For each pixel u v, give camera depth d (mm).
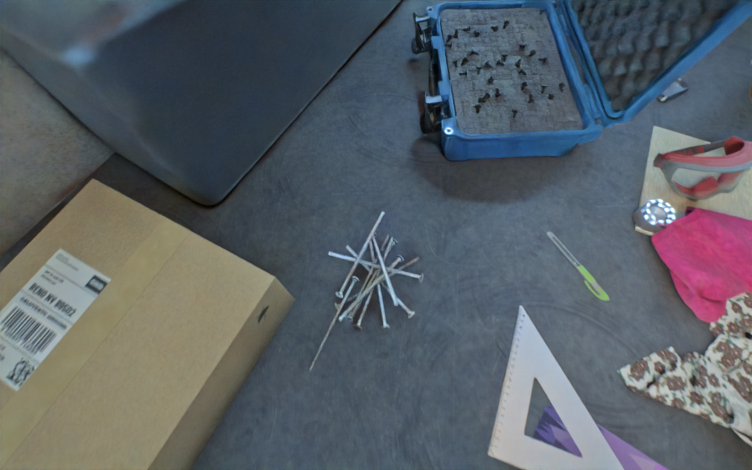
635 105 555
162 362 435
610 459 492
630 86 581
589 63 662
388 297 590
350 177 684
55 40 363
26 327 455
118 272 482
